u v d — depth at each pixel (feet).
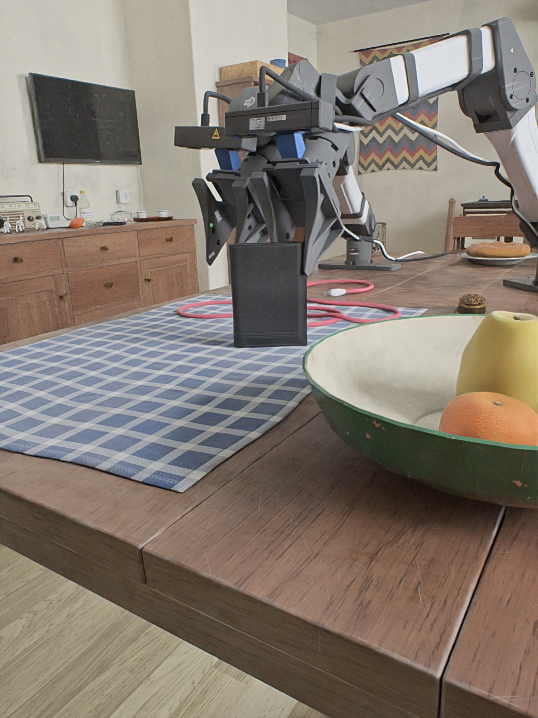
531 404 1.262
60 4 9.697
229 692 3.502
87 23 10.207
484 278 3.734
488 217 5.968
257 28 11.776
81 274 8.995
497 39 2.416
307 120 1.855
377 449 1.028
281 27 12.527
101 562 1.097
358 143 17.303
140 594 1.327
